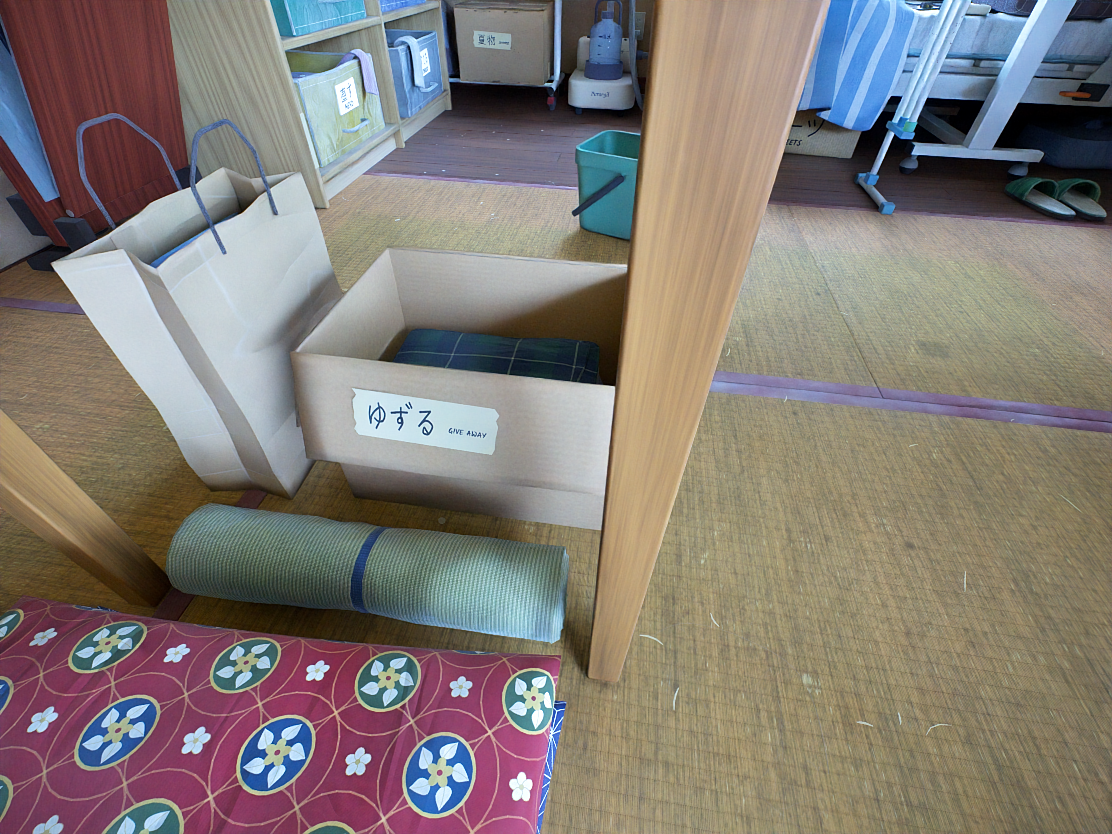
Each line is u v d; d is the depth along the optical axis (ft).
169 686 1.073
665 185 0.525
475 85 8.179
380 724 1.033
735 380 2.751
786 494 2.191
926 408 2.614
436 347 2.137
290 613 1.760
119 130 3.262
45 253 3.364
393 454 1.690
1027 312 3.342
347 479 2.039
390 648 1.173
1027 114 7.407
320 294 2.194
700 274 0.589
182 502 2.094
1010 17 4.727
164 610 1.755
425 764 0.978
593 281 2.115
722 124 0.479
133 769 0.946
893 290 3.522
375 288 2.080
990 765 1.476
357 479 2.028
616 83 6.548
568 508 1.957
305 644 1.175
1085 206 4.618
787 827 1.364
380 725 1.031
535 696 1.109
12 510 1.347
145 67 3.269
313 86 4.141
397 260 2.181
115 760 0.956
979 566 1.951
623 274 2.074
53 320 3.044
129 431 2.385
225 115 3.946
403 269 2.208
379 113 5.224
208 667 1.110
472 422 1.597
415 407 1.602
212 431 1.939
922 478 2.271
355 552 1.628
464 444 1.634
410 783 0.954
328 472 2.226
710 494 2.185
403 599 1.570
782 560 1.956
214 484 2.106
